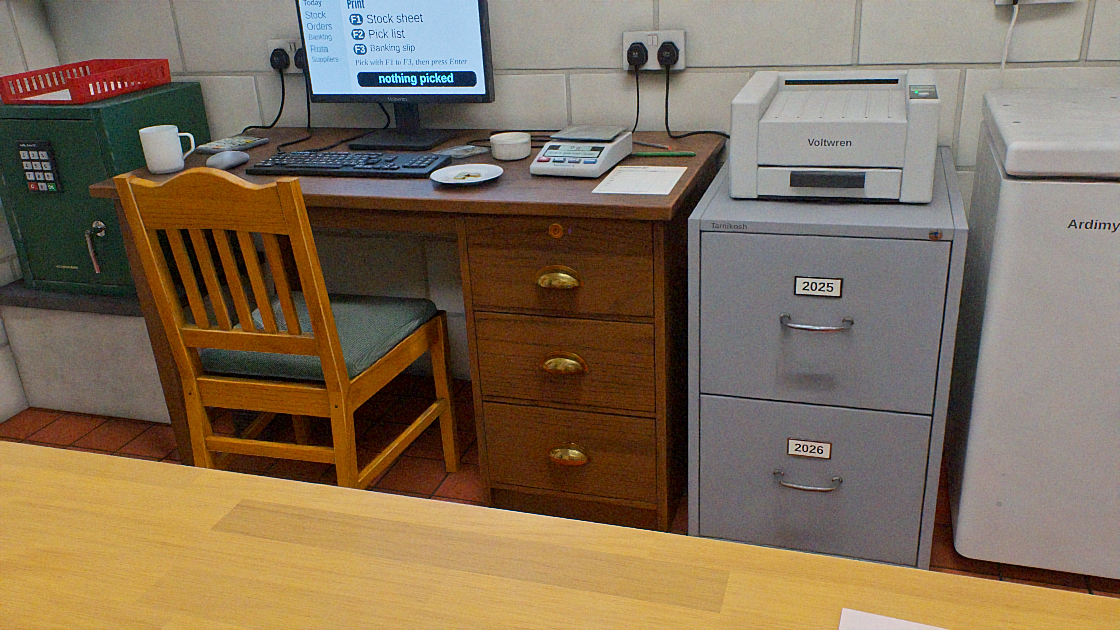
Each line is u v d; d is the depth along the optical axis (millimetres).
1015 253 1608
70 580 526
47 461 650
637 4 2235
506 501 2149
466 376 2795
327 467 2382
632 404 1926
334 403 1836
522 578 505
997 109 1793
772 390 1816
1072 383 1662
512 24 2346
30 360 2714
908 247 1635
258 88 2642
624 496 2019
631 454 1973
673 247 1863
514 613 479
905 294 1667
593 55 2313
